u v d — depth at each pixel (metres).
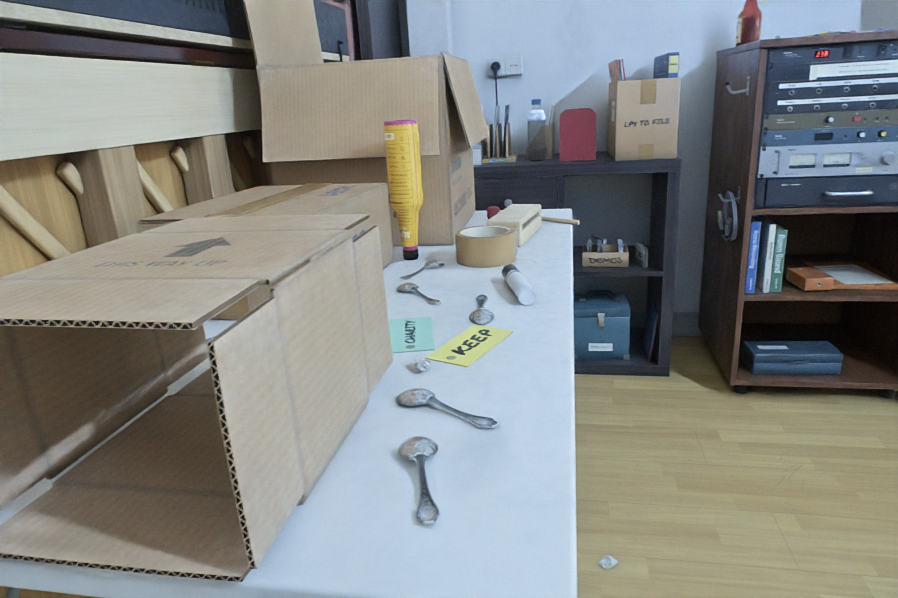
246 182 1.307
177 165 1.073
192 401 0.568
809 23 2.146
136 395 0.541
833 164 1.770
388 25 2.219
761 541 1.396
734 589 1.268
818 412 1.916
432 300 0.822
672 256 2.077
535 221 1.177
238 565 0.358
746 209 1.837
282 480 0.379
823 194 1.795
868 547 1.359
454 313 0.773
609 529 1.462
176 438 0.506
